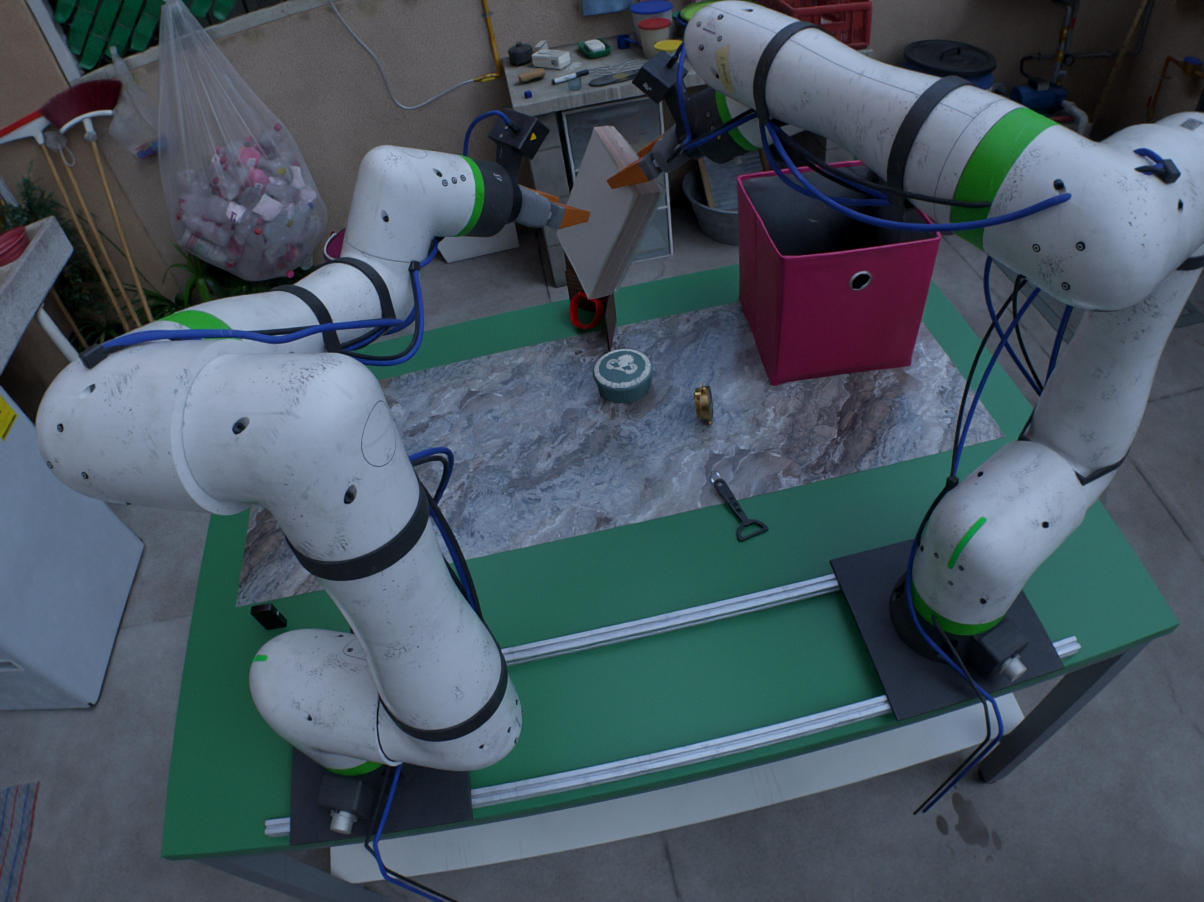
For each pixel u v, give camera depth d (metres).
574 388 1.357
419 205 0.797
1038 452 0.788
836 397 1.256
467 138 0.909
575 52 2.545
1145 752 1.461
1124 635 0.896
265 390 0.426
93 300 2.862
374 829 0.855
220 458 0.432
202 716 1.012
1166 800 1.379
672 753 0.882
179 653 2.014
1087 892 1.299
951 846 1.426
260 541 1.219
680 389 1.319
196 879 1.571
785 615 1.005
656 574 1.078
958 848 1.420
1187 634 1.620
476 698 0.647
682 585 1.060
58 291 2.802
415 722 0.642
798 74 0.635
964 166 0.520
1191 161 0.465
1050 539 0.752
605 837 1.347
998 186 0.503
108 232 2.803
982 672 0.858
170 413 0.425
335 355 0.447
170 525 2.357
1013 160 0.492
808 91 0.633
